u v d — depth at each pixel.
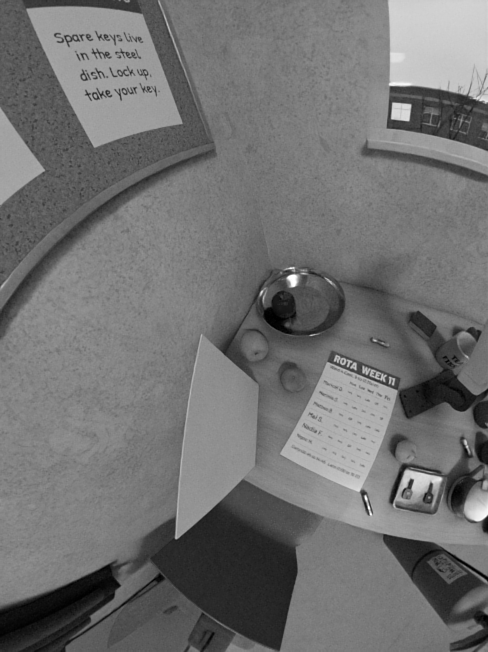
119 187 0.141
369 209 0.318
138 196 0.180
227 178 0.316
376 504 0.195
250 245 0.494
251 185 0.399
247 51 0.109
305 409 0.361
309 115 0.201
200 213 0.295
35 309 0.104
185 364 0.382
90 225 0.139
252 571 0.192
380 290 0.500
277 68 0.132
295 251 0.554
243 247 0.465
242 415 0.276
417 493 0.174
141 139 0.132
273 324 0.482
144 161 0.153
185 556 0.186
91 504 0.152
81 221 0.121
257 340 0.414
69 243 0.124
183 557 0.181
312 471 0.278
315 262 0.553
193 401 0.146
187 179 0.237
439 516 0.122
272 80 0.156
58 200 0.090
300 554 0.443
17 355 0.088
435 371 0.308
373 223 0.341
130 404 0.254
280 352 0.459
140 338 0.258
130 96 0.085
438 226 0.244
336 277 0.561
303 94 0.167
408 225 0.291
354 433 0.300
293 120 0.220
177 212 0.250
